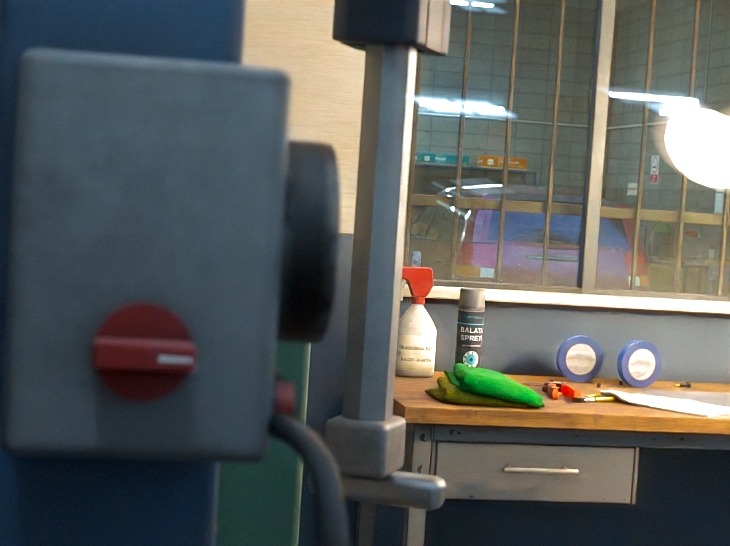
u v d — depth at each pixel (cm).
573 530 392.4
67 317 64.6
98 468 78.2
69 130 64.1
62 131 64.0
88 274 64.7
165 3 77.2
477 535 387.7
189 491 79.2
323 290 68.6
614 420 322.0
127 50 77.0
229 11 77.9
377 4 128.6
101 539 78.5
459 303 352.3
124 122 64.5
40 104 63.8
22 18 76.0
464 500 386.4
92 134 64.3
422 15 128.4
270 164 65.8
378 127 132.1
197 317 65.6
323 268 68.2
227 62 78.0
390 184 132.7
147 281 65.1
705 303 391.0
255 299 66.0
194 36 77.6
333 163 69.7
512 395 320.1
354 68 373.6
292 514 216.1
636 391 365.7
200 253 65.5
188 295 65.5
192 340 65.7
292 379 214.7
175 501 79.1
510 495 322.0
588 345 376.7
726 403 352.7
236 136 65.4
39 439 64.7
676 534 397.8
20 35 76.0
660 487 396.0
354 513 381.3
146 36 77.2
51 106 63.9
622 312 390.7
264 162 65.7
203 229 65.4
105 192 64.5
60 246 64.4
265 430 66.7
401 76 132.3
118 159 64.6
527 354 386.8
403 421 137.2
